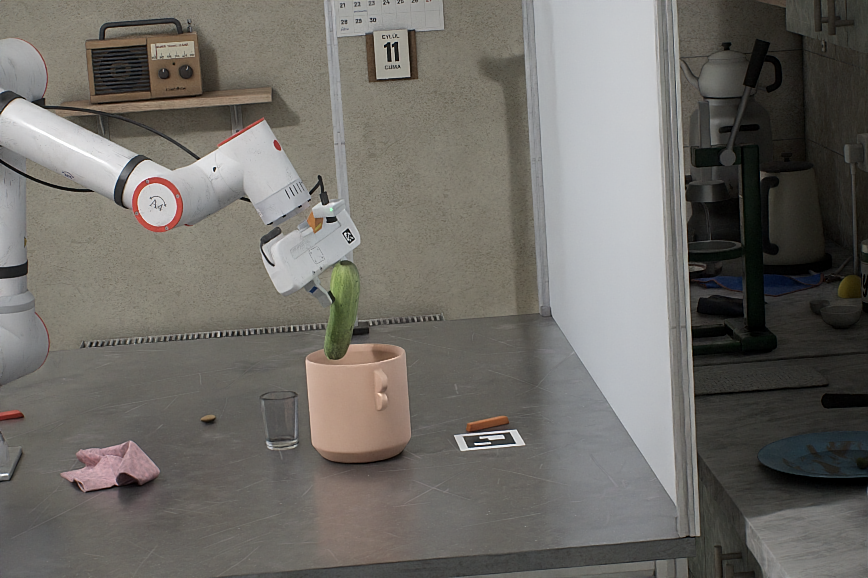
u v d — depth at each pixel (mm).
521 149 4953
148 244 4937
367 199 4951
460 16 4890
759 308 3824
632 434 3313
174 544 2937
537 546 2825
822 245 4481
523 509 2993
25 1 4822
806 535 2754
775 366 3670
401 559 2808
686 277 2760
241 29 4864
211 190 3210
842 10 3233
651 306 3039
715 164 3769
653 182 2941
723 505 2995
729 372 3601
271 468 3288
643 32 2928
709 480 3091
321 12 4868
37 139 3190
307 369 3291
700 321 4065
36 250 4922
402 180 4948
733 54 4689
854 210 4334
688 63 4943
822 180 4861
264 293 4974
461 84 4918
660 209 2901
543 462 3223
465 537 2884
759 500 2916
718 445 3201
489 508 3008
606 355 3534
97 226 4922
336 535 2930
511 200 4973
